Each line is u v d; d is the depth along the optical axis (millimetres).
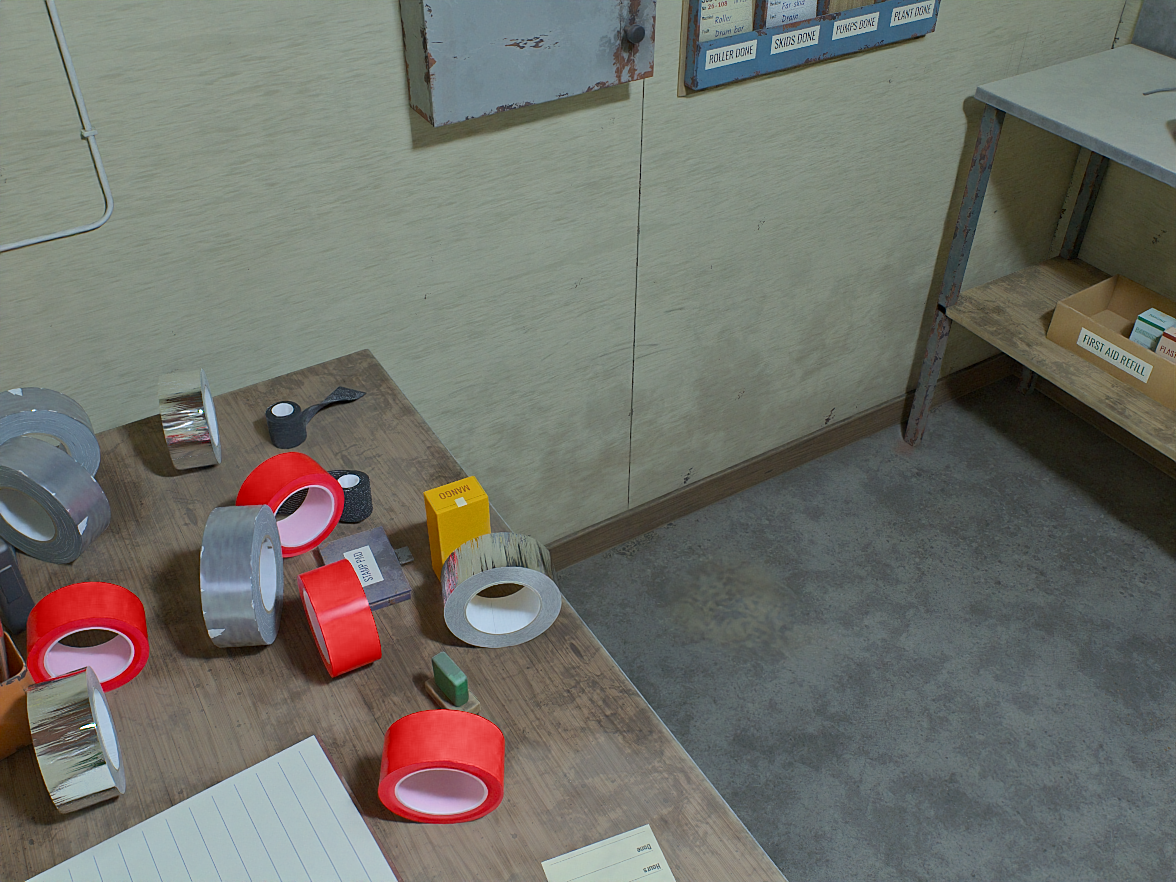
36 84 1269
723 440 2351
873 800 1865
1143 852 1792
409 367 1789
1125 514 2420
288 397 1503
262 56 1388
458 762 929
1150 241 2380
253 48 1377
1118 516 2415
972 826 1828
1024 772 1909
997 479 2511
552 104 1655
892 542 2350
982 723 1988
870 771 1909
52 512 1189
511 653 1156
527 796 1024
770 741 1957
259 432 1444
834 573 2279
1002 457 2571
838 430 2544
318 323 1651
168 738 1072
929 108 2112
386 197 1593
